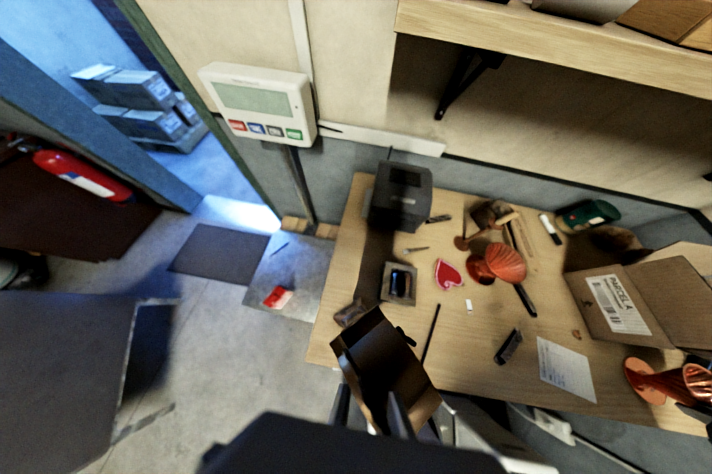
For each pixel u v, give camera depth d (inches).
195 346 39.58
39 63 51.67
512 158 18.23
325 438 2.00
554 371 14.24
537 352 14.90
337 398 3.53
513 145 16.96
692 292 10.85
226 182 64.52
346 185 28.20
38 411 19.09
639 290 13.37
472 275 17.90
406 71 13.44
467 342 14.92
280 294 25.89
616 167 16.61
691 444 16.42
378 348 4.67
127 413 33.02
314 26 12.01
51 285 42.78
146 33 13.80
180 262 48.55
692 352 10.88
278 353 40.48
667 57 6.07
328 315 15.16
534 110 13.96
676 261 11.56
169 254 49.57
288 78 12.74
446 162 20.49
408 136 18.14
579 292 17.19
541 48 6.61
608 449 21.49
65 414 20.84
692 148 13.77
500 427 28.17
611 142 14.76
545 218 22.16
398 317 15.53
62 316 23.27
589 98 12.48
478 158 19.12
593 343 15.59
